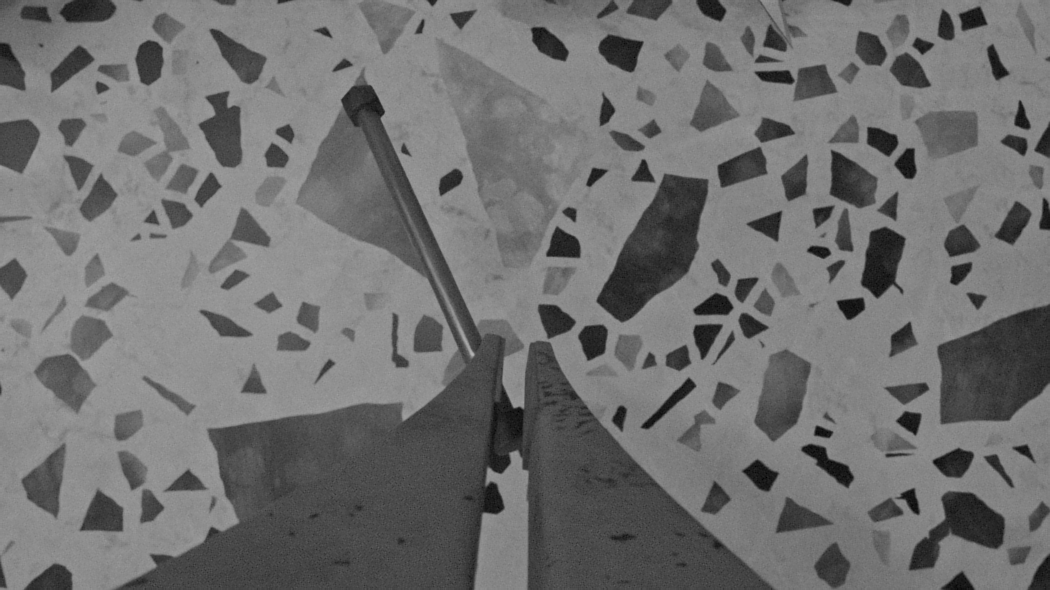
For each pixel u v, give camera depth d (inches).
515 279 10.92
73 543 10.21
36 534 10.20
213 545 2.93
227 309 10.66
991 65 11.68
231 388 10.55
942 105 11.57
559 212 11.06
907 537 10.83
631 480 4.10
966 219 11.39
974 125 11.56
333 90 11.08
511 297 10.89
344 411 10.60
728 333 11.01
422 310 10.81
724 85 11.41
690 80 11.39
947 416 11.05
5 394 10.37
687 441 10.81
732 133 11.33
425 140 11.07
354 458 3.86
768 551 10.70
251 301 10.69
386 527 3.25
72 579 10.16
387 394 10.65
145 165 10.81
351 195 10.93
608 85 11.31
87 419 10.40
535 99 11.23
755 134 11.35
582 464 4.21
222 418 10.50
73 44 10.95
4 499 10.22
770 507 10.77
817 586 10.69
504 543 10.52
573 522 3.56
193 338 10.59
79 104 10.86
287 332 10.67
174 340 10.57
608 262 11.02
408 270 10.86
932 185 11.42
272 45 11.10
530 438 5.13
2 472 10.26
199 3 11.11
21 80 10.85
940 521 10.88
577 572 3.16
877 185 11.37
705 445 10.82
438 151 11.06
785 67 11.49
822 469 10.87
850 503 10.84
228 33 11.09
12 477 10.26
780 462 10.85
